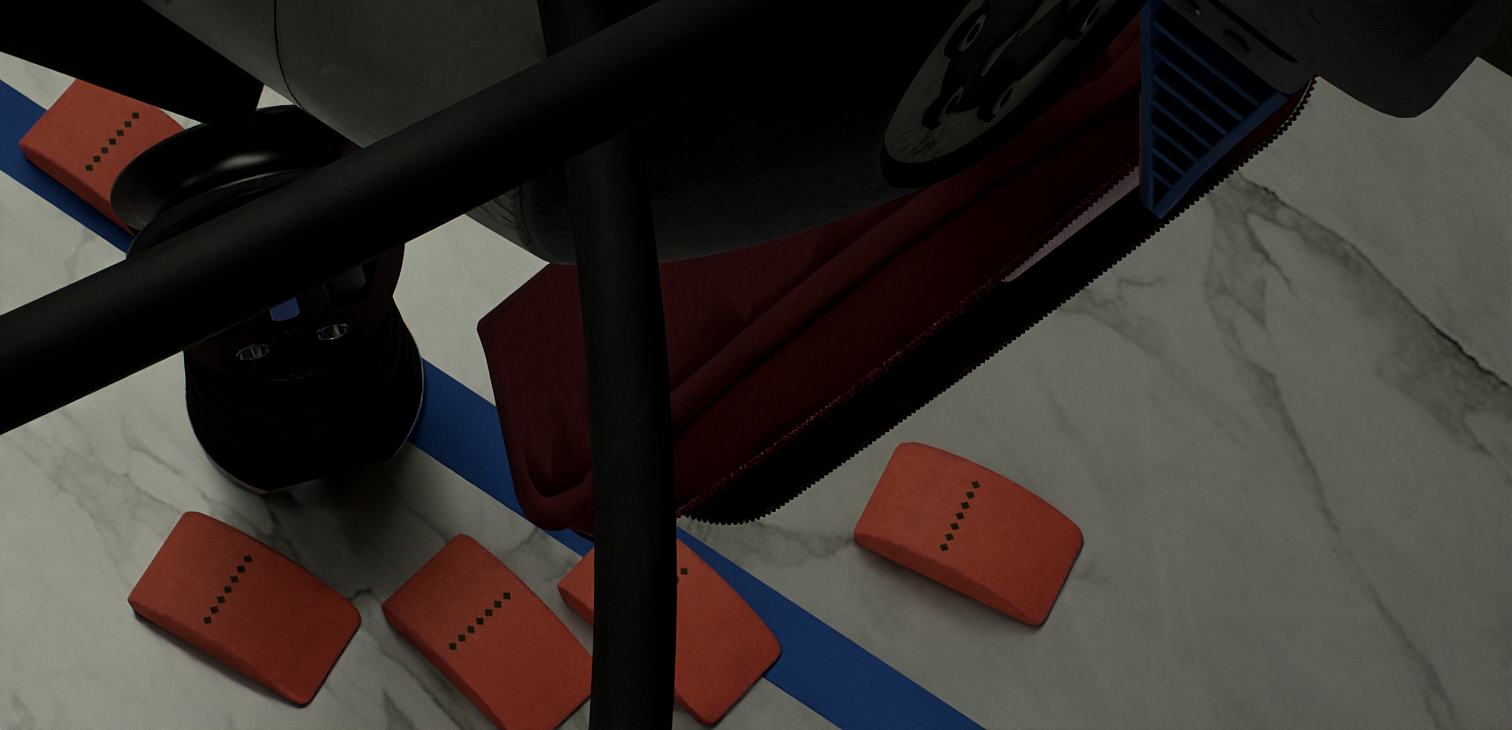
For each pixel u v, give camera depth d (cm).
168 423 99.9
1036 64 37.6
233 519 99.1
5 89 103.0
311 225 23.8
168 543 97.9
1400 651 98.3
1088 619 98.5
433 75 34.2
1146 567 99.0
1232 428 100.2
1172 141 63.5
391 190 24.0
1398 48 52.9
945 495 98.0
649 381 30.8
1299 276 101.7
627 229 31.0
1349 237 102.0
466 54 33.8
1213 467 99.9
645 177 31.3
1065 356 100.8
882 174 36.0
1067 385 100.6
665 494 30.7
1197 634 98.4
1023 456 99.9
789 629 98.3
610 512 30.6
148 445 99.7
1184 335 101.1
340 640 97.8
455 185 24.3
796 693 97.7
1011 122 38.1
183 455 99.7
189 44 39.6
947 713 97.6
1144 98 62.5
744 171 35.0
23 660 97.8
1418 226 102.2
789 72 33.9
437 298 101.2
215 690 97.6
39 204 101.9
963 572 97.4
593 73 24.9
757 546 99.0
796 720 97.5
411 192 24.1
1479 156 102.9
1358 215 102.3
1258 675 98.0
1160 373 100.7
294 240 23.7
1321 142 102.9
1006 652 98.2
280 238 23.7
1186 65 59.9
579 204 31.1
